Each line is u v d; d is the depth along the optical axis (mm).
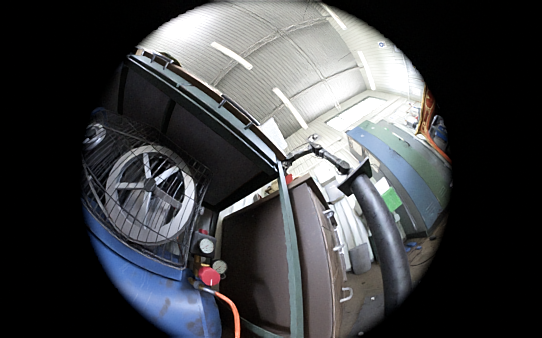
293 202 324
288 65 1473
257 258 273
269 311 94
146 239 54
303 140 2651
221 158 302
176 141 229
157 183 131
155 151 138
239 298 168
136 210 76
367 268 283
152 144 134
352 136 1007
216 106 202
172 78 78
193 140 242
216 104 208
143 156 104
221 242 479
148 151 118
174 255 153
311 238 210
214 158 299
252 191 418
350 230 841
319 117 2695
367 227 667
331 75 1447
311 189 349
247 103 2477
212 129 208
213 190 420
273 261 232
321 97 2184
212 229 483
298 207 299
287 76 1795
